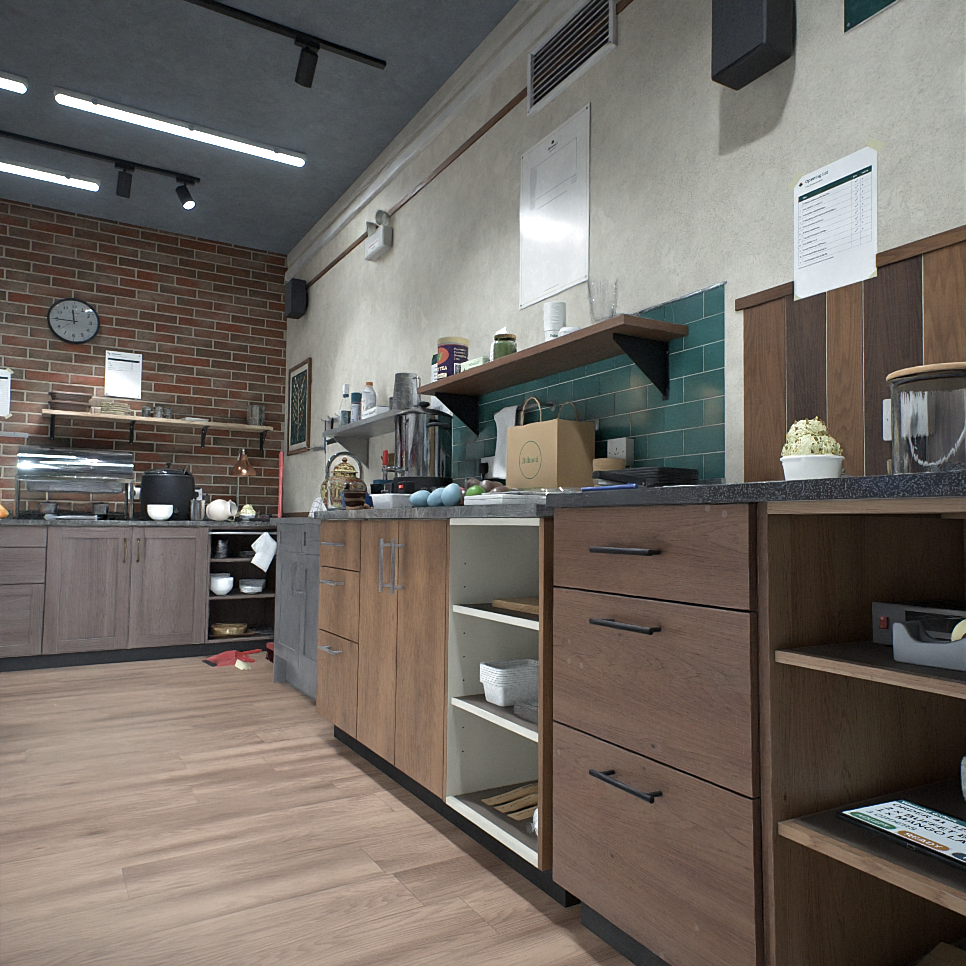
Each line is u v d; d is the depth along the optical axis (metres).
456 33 3.213
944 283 1.554
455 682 2.091
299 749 2.879
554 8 2.755
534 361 2.510
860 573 1.310
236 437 5.591
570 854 1.573
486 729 2.134
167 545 4.748
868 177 1.708
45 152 4.311
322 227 5.106
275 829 2.132
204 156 4.308
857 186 1.729
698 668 1.287
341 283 4.751
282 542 4.061
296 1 3.039
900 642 1.097
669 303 2.229
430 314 3.628
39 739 3.014
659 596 1.372
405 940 1.575
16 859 1.955
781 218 1.903
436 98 3.633
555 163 2.757
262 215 5.103
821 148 1.815
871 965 1.276
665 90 2.283
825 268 1.790
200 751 2.852
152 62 3.456
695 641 1.294
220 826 2.153
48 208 5.053
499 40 3.140
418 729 2.226
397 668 2.370
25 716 3.368
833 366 1.759
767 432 1.910
